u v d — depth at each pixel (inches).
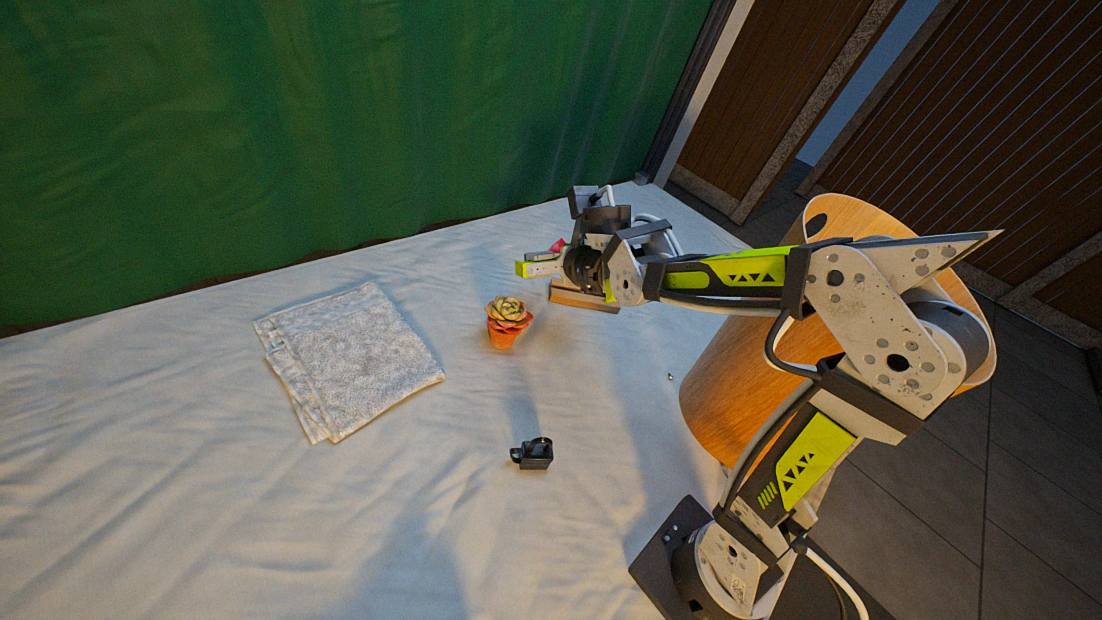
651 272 15.48
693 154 124.77
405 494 18.60
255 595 14.93
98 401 18.29
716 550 15.91
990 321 116.56
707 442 24.06
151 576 14.63
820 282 10.49
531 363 25.96
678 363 29.30
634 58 36.83
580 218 20.90
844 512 58.44
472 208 35.57
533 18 27.31
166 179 20.00
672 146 56.91
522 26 27.01
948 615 51.32
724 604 15.64
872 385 9.96
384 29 21.74
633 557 19.06
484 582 16.92
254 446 18.50
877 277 9.40
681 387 27.12
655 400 26.27
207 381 20.10
